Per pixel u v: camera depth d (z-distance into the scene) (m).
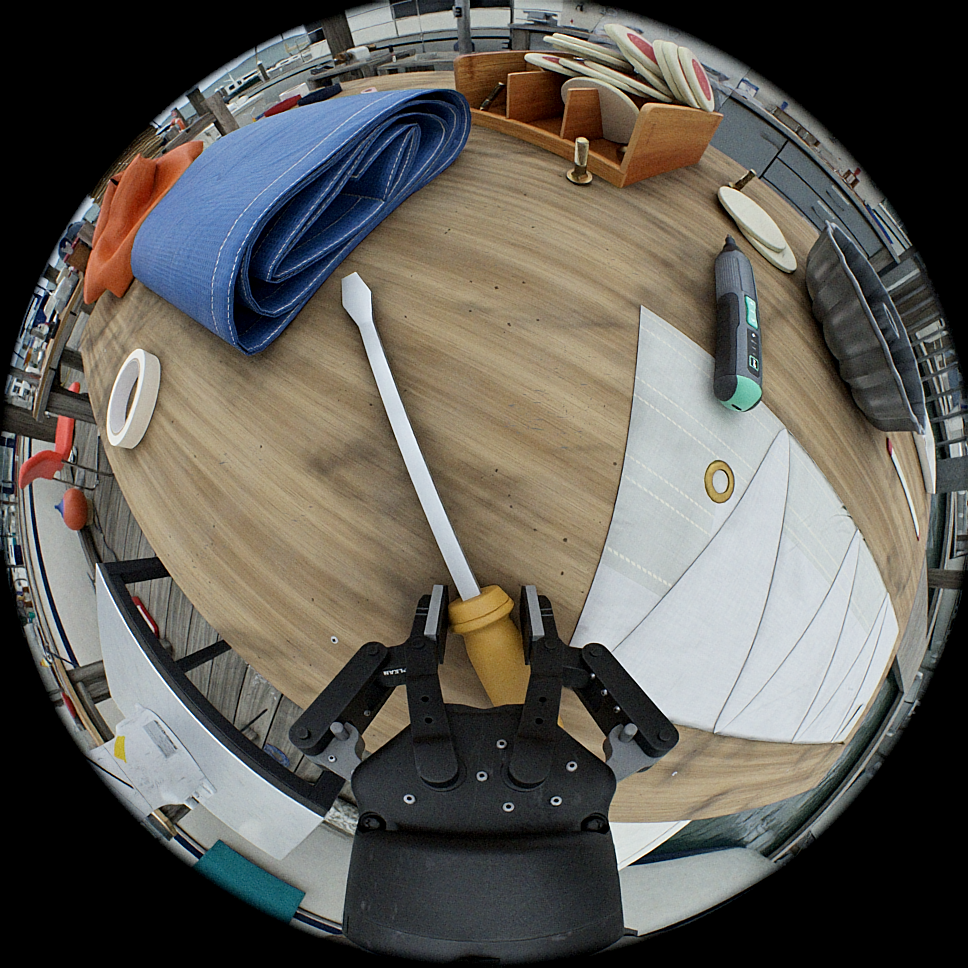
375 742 0.168
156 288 0.160
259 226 0.110
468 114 0.152
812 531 0.170
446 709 0.094
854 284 0.096
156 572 0.321
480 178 0.201
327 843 0.737
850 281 0.101
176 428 0.187
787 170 0.407
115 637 0.182
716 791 0.152
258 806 0.165
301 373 0.187
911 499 0.168
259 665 0.172
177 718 0.175
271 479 0.182
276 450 0.184
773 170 0.480
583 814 0.053
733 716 0.159
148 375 0.174
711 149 0.217
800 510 0.171
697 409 0.181
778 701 0.156
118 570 0.232
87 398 0.348
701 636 0.168
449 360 0.186
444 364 0.186
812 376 0.184
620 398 0.183
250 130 0.115
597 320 0.187
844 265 0.096
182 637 0.924
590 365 0.185
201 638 0.926
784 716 0.154
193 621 0.932
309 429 0.184
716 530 0.175
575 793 0.061
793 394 0.183
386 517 0.180
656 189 0.200
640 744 0.076
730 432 0.180
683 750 0.162
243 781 0.170
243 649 0.173
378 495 0.181
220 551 0.179
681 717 0.164
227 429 0.186
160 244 0.125
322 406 0.185
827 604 0.161
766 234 0.178
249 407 0.187
